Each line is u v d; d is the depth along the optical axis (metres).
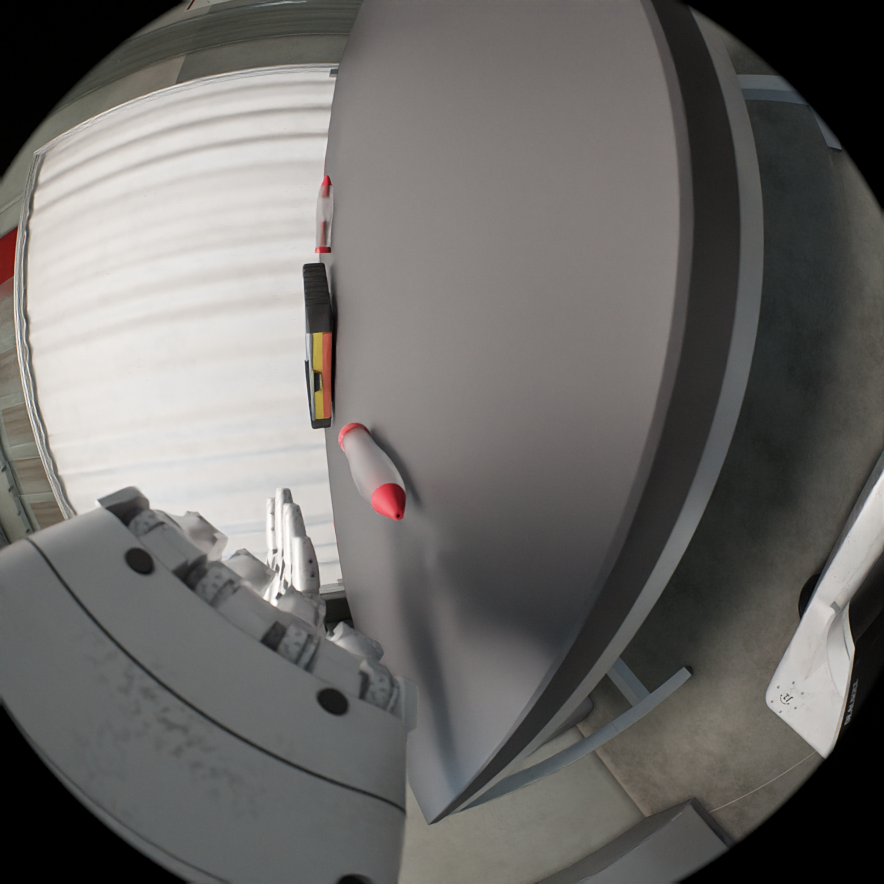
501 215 0.074
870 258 0.174
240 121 0.477
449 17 0.064
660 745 0.727
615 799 0.777
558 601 0.071
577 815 0.750
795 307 0.418
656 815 0.562
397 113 0.133
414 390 0.151
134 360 0.639
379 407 0.221
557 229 0.058
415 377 0.148
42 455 0.551
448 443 0.123
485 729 0.115
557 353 0.065
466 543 0.117
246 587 0.065
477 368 0.097
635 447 0.050
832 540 0.361
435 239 0.112
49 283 0.431
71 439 0.610
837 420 0.359
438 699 0.178
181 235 0.570
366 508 0.326
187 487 0.808
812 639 0.210
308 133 0.564
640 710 0.624
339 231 0.357
